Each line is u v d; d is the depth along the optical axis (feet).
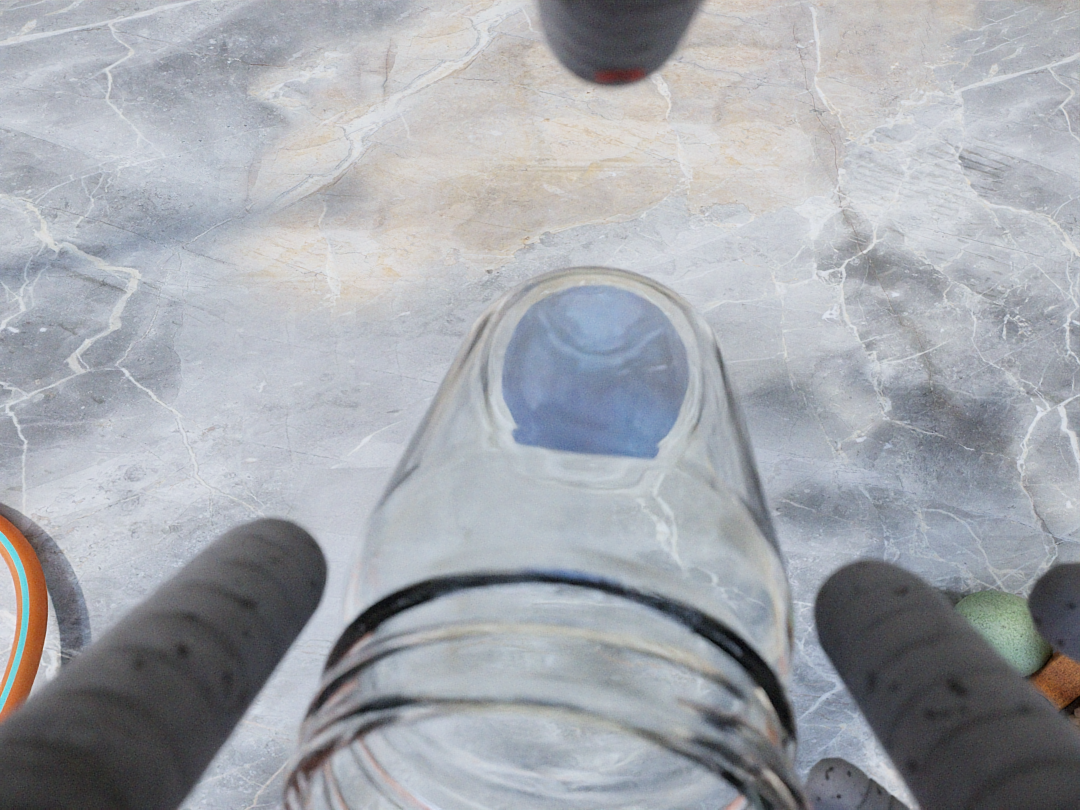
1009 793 0.179
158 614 0.225
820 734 1.536
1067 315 1.883
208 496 1.503
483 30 1.879
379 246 1.691
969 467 1.737
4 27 1.713
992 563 1.682
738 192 1.851
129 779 0.172
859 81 1.991
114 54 1.731
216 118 1.721
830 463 1.695
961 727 0.204
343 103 1.774
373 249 1.687
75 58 1.715
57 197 1.624
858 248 1.854
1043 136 2.025
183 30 1.770
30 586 1.355
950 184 1.942
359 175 1.730
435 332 1.655
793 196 1.869
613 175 1.817
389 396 1.604
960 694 0.212
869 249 1.857
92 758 0.169
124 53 1.734
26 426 1.492
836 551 1.642
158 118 1.703
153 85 1.723
